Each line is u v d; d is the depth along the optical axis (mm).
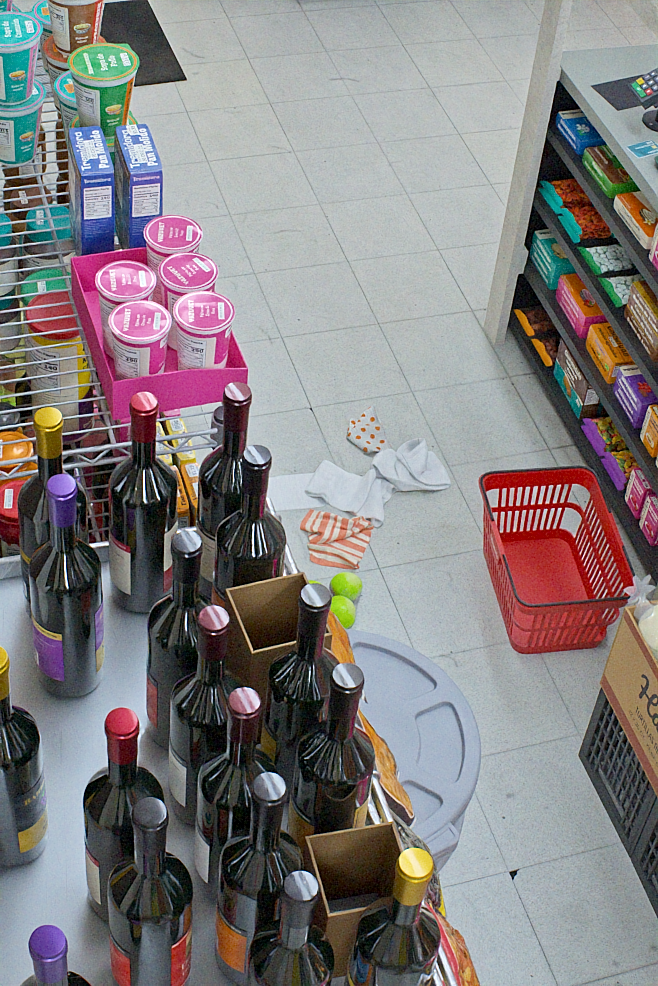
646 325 4074
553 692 3918
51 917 1547
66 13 2236
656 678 3317
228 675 1531
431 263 5132
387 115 5744
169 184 5328
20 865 1587
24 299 2241
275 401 4601
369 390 4668
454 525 4305
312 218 5254
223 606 1741
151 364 1879
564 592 4156
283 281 5002
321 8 6275
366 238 5199
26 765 1479
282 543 1698
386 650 3047
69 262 2323
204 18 6146
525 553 4246
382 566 4177
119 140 2050
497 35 6236
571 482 4192
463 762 2868
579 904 3484
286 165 5463
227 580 1710
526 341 4781
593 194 4193
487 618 4076
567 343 4480
